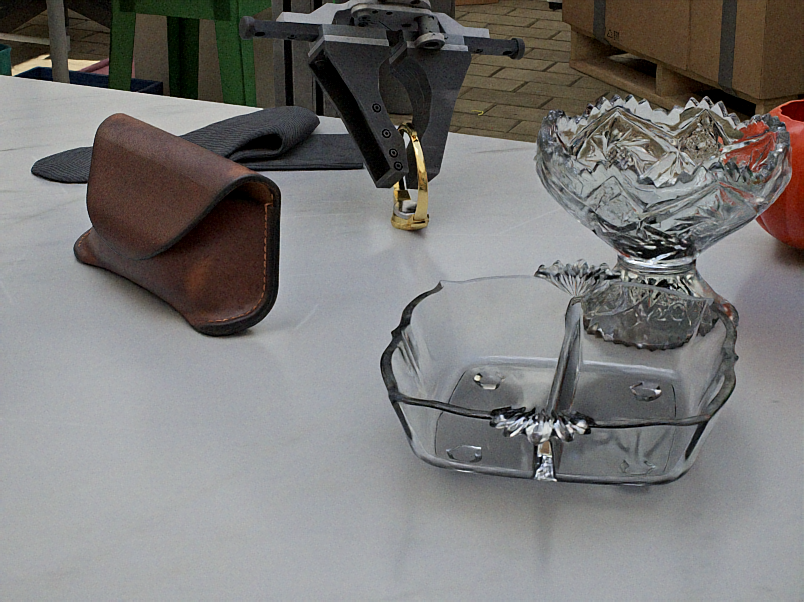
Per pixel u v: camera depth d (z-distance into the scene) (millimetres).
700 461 730
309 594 635
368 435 753
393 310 882
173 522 684
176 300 867
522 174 1082
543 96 3976
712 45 3653
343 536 674
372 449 741
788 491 706
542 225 997
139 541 671
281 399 786
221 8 2989
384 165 1000
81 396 790
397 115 3840
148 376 810
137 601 631
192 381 805
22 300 896
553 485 711
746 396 787
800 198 909
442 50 1016
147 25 3458
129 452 739
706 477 717
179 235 849
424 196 962
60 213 1019
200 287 856
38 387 799
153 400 786
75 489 709
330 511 692
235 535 675
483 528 679
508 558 658
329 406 780
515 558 658
